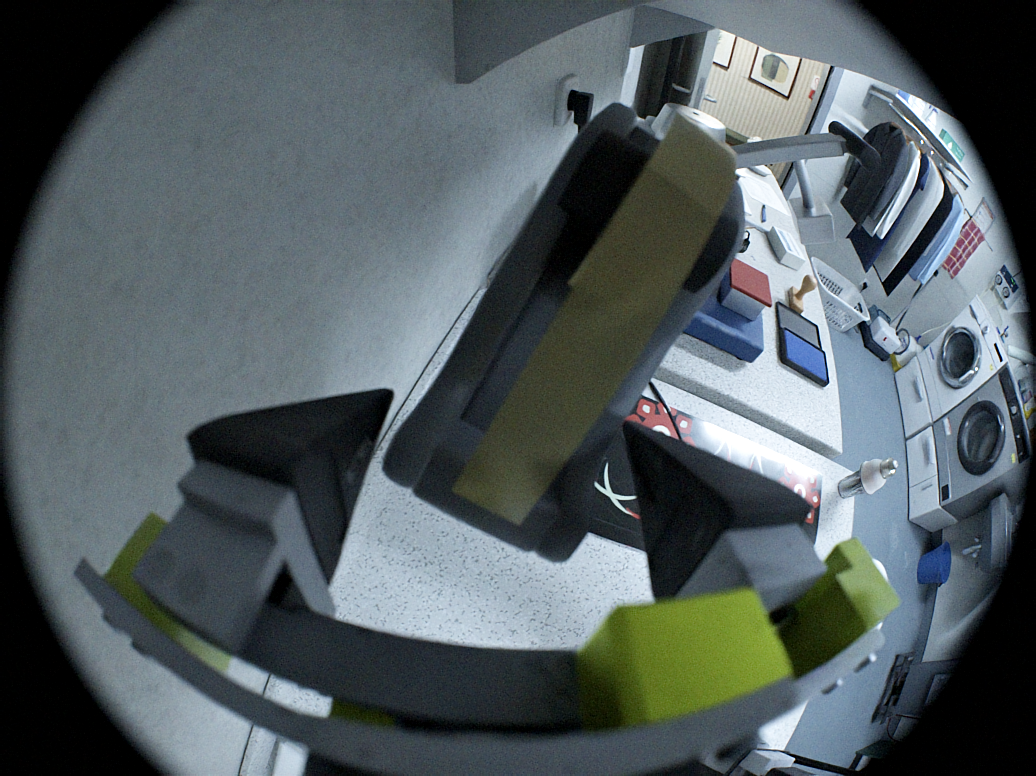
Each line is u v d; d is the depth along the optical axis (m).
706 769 0.103
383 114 0.149
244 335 0.136
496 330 0.102
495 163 0.310
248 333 0.138
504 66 0.222
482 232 0.359
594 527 0.331
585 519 0.090
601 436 0.107
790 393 0.414
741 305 0.404
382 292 0.240
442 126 0.205
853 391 1.482
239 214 0.104
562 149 0.488
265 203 0.114
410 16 0.108
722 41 1.647
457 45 0.151
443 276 0.321
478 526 0.087
